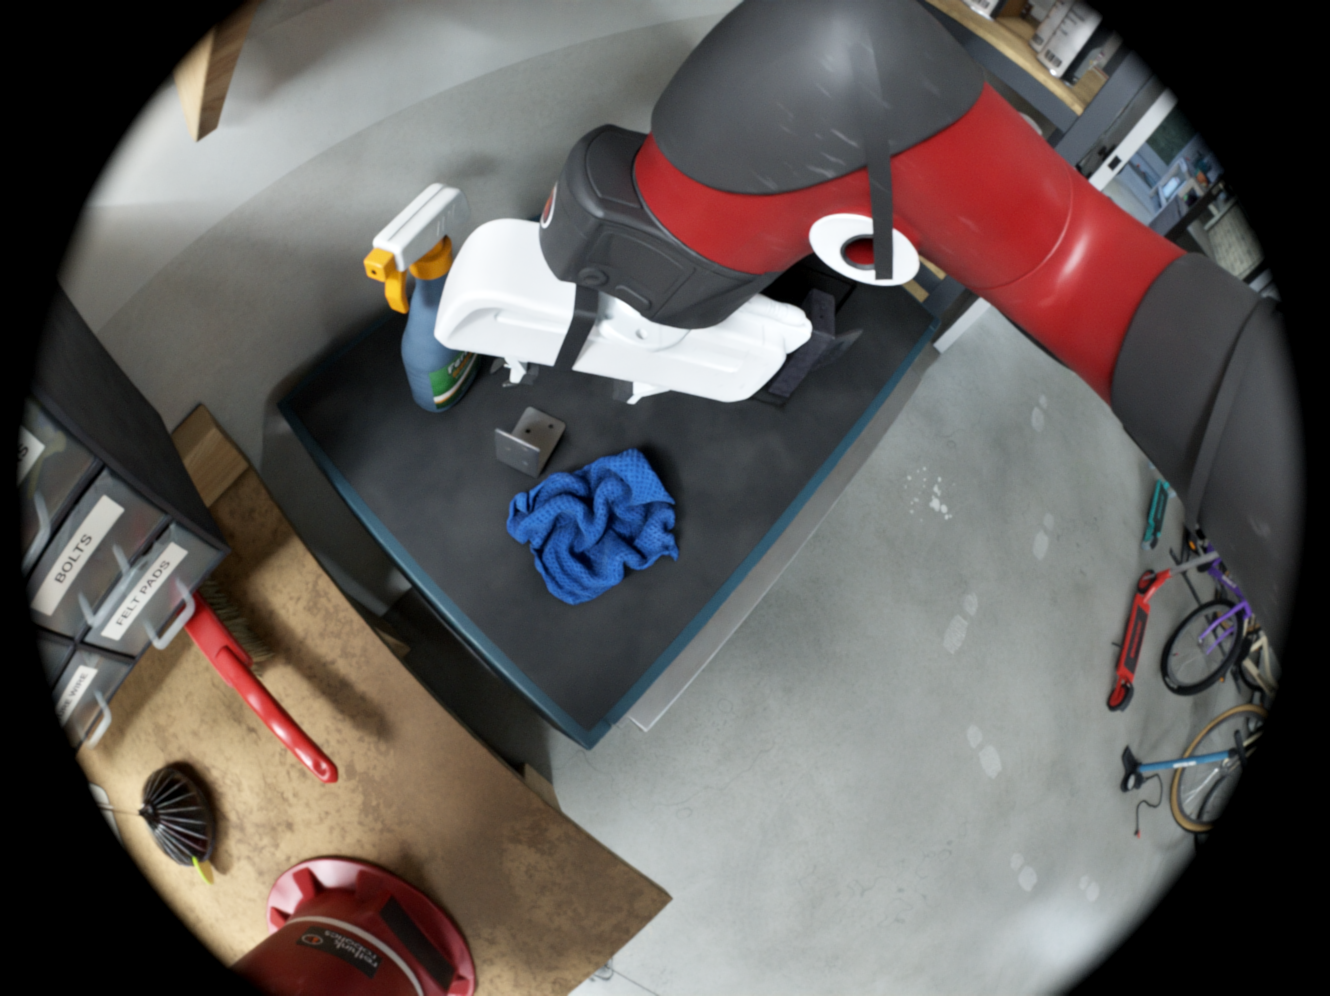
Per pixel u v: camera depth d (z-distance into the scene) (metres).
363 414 0.504
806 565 1.582
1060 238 0.173
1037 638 1.674
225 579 0.447
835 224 0.183
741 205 0.185
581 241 0.219
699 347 0.325
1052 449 2.003
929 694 1.522
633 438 0.554
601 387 0.566
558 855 0.436
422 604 1.328
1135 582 1.897
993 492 1.836
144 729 0.362
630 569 0.510
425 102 0.391
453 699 1.266
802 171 0.160
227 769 0.382
